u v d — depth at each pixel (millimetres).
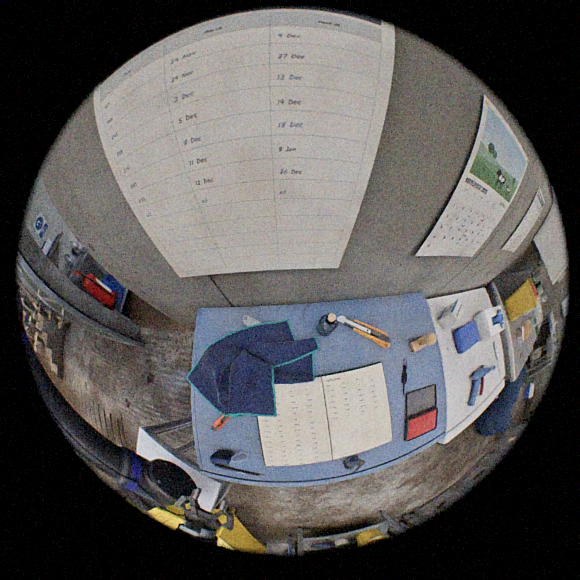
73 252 649
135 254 229
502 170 72
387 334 397
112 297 891
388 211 202
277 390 326
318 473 215
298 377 338
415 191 168
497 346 343
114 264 239
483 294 489
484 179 108
